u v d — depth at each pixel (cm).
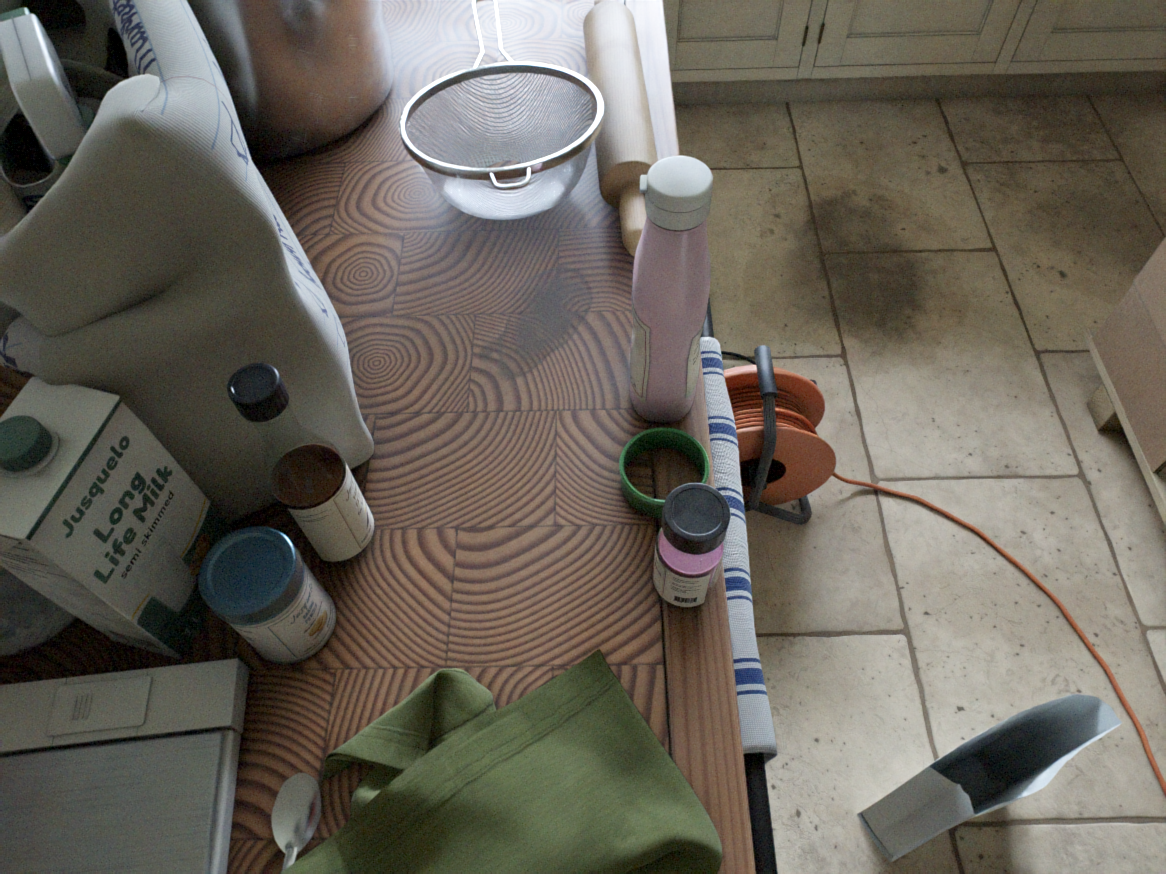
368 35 80.8
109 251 43.3
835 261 197.4
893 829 122.6
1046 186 209.6
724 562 77.8
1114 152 216.1
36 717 51.4
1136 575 152.3
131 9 46.8
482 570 58.6
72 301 44.6
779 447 140.7
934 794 107.9
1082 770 134.4
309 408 57.3
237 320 46.7
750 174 215.0
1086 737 110.1
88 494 44.1
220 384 52.5
